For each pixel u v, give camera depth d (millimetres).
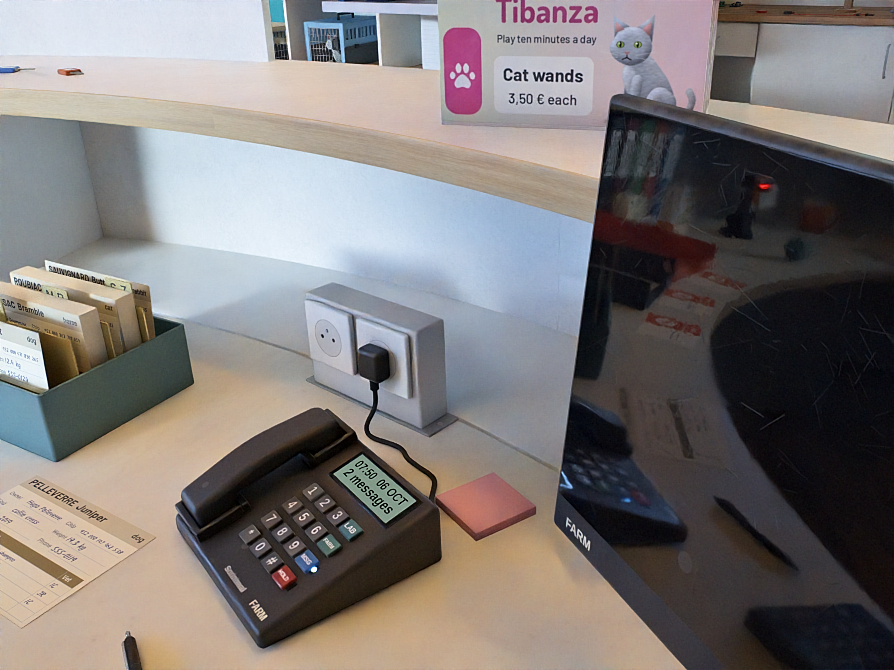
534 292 1290
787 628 468
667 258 528
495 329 1294
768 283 454
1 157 1491
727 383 491
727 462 498
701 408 514
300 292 1452
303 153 1476
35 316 1053
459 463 973
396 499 806
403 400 1036
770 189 446
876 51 3592
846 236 405
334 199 1479
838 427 422
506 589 786
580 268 1214
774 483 466
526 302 1308
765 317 459
